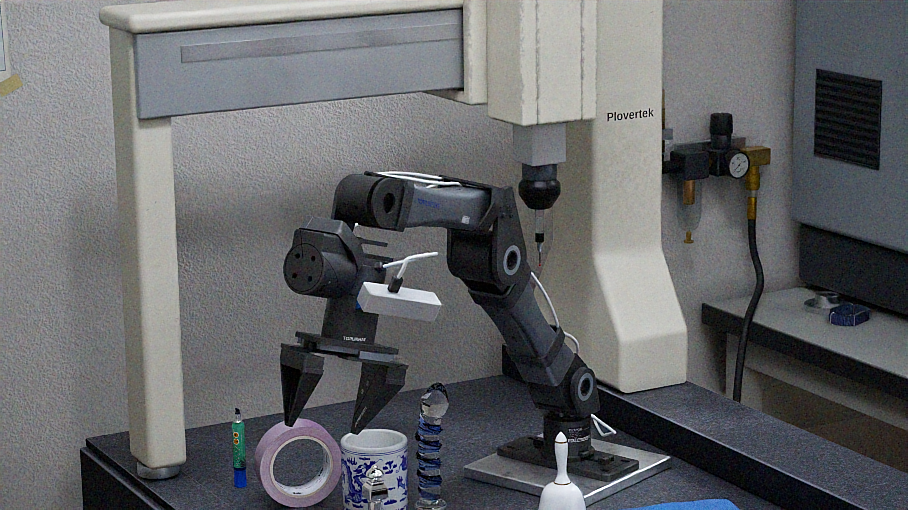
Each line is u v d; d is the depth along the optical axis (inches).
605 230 120.86
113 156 120.73
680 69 138.54
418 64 113.38
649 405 118.36
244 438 111.52
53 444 122.38
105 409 123.53
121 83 107.33
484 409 124.60
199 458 116.69
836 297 138.67
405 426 121.69
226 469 114.84
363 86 112.05
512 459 113.86
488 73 114.11
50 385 121.59
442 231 132.20
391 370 96.72
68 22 117.91
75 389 122.38
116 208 121.43
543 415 112.88
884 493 104.01
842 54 136.14
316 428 108.26
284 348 96.61
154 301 109.08
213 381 126.55
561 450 104.11
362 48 111.58
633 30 119.13
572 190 122.04
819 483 105.53
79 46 118.49
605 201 120.47
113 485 114.43
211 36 107.33
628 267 121.52
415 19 112.77
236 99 108.67
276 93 109.69
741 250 143.88
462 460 115.75
